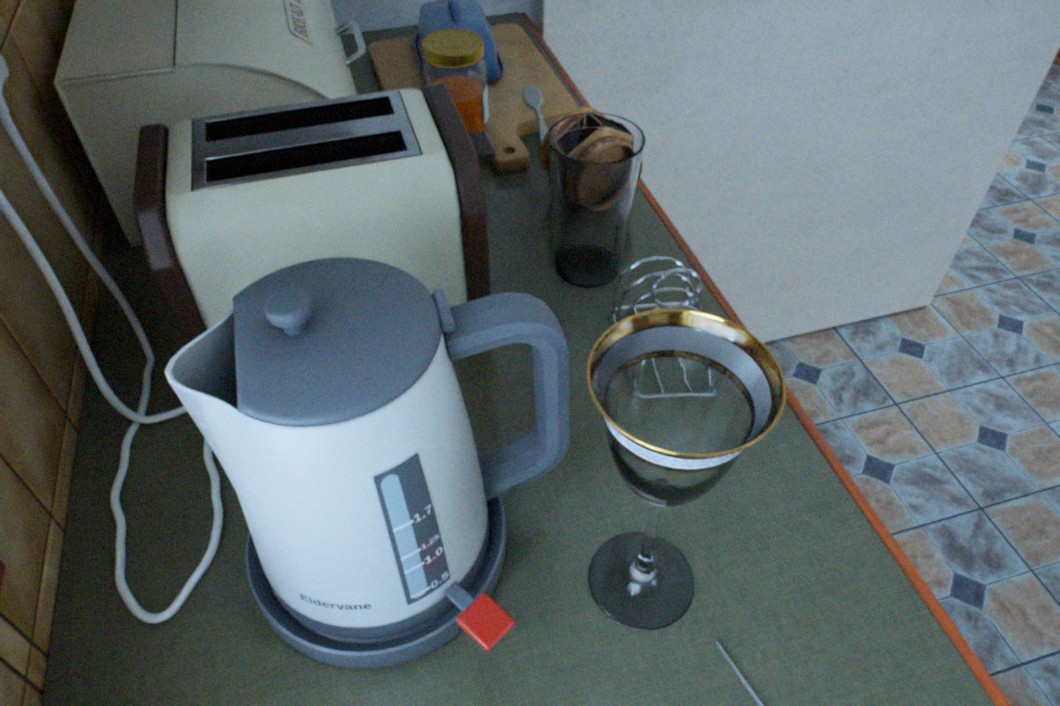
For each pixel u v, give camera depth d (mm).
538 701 497
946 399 1843
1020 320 2030
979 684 503
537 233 835
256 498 426
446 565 487
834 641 524
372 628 492
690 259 805
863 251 1821
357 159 590
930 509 1634
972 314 2046
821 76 1430
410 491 425
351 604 473
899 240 1831
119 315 749
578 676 508
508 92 1010
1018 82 1583
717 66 1351
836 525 585
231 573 560
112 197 777
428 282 647
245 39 760
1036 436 1766
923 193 1738
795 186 1609
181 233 560
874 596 546
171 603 544
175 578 557
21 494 534
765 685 504
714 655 517
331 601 472
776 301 1859
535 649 521
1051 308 2061
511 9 1227
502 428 651
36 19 771
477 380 689
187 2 799
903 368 1913
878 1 1352
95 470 623
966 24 1442
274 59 752
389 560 450
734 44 1330
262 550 472
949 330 2005
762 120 1463
